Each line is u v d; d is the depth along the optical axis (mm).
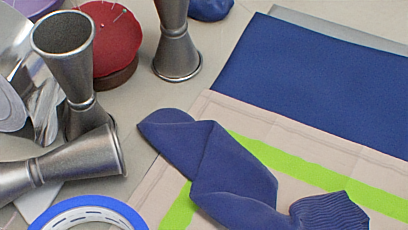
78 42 366
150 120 425
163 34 421
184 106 432
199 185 377
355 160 381
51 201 394
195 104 429
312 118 408
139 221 352
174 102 435
